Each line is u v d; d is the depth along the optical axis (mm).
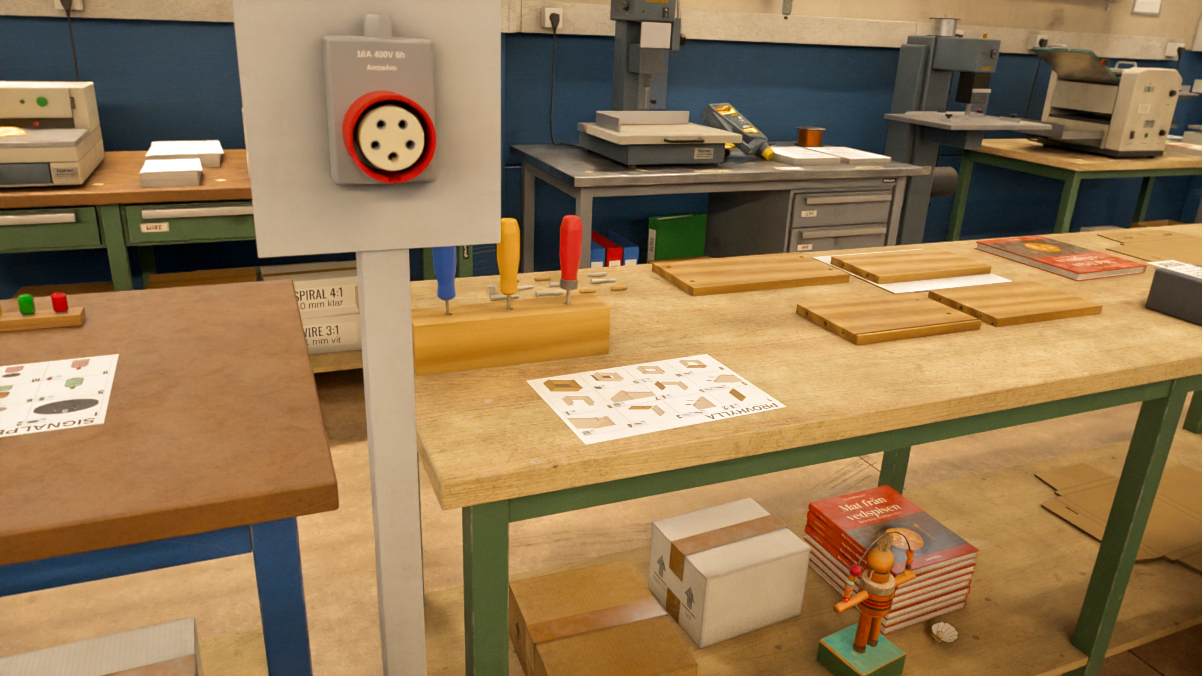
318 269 2837
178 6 2840
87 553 782
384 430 760
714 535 1624
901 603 1607
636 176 2871
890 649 1502
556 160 3102
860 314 1369
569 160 3115
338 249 685
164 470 811
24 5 2674
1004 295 1507
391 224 695
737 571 1528
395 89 638
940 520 2002
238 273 2756
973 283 1621
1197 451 2402
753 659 1533
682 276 1533
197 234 2431
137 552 800
